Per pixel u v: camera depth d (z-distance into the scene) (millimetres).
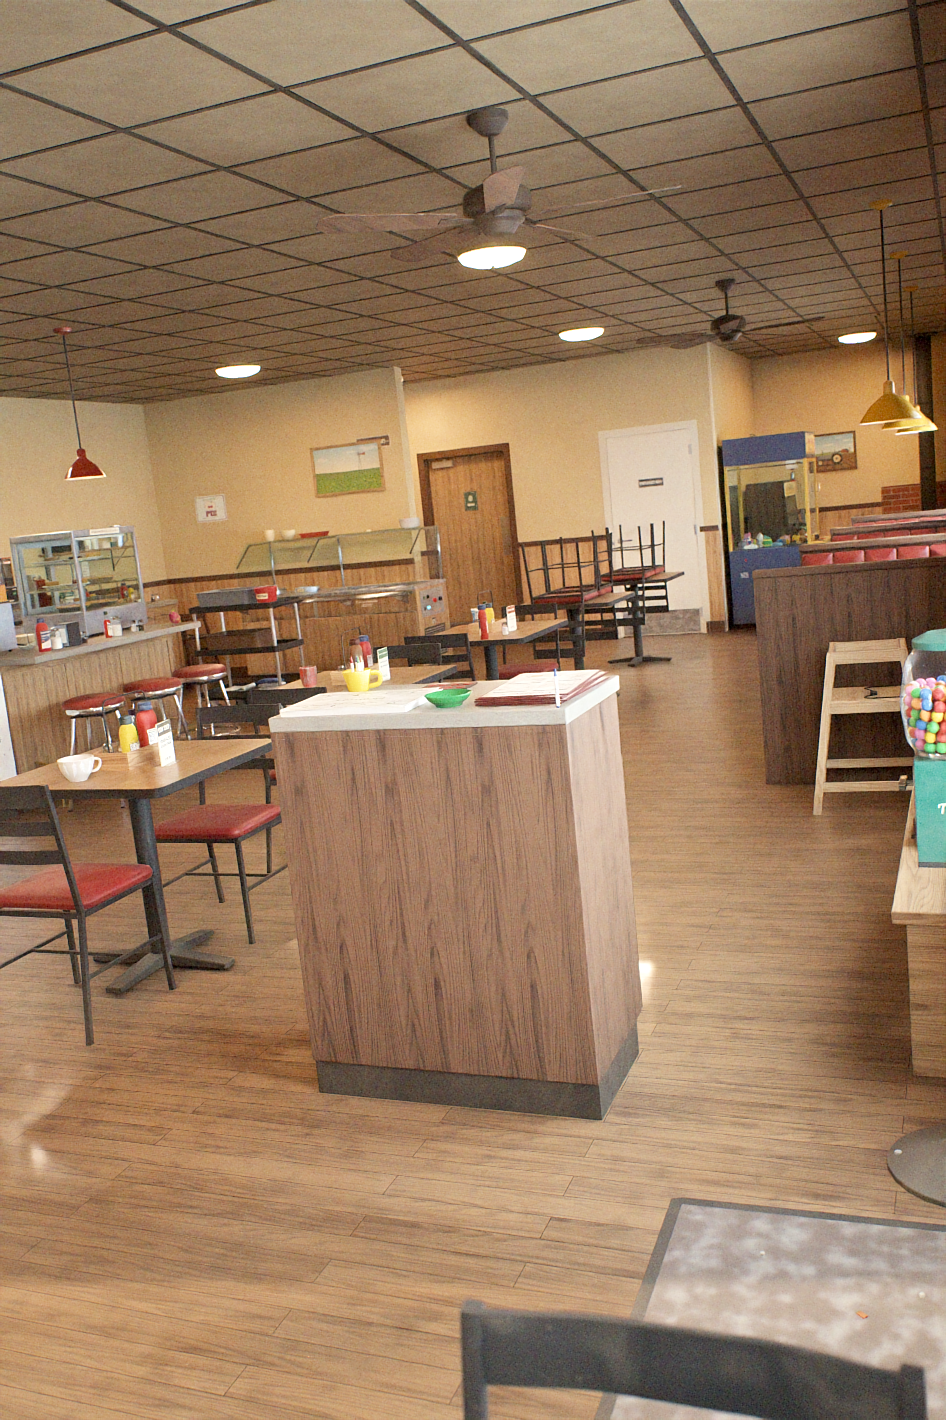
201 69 3632
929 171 5875
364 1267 2562
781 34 3834
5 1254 2744
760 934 4192
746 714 8082
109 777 4156
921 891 3124
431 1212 2738
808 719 6077
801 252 7707
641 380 12356
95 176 4585
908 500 14197
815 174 5702
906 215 6878
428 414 13256
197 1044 3763
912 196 6396
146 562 12614
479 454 13208
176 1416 2186
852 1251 2438
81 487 11727
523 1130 3052
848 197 6264
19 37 3273
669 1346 1044
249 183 4890
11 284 6295
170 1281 2583
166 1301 2517
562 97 4225
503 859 3012
